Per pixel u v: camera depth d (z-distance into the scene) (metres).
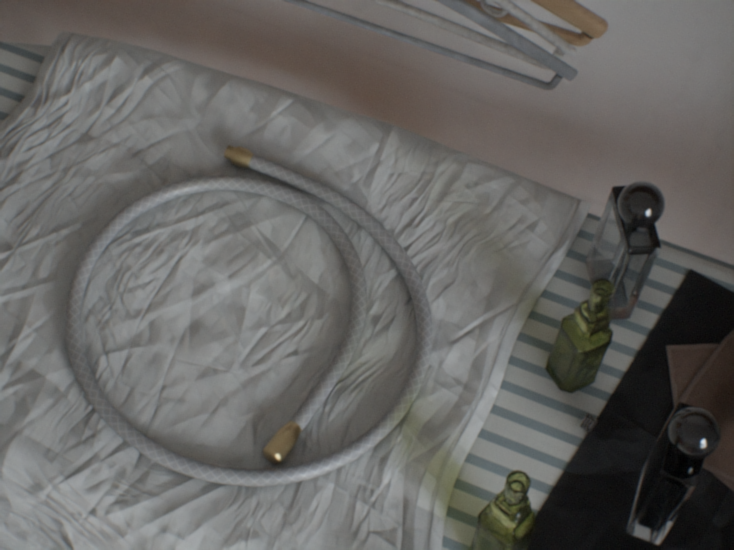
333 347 1.014
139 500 0.934
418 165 1.108
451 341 1.022
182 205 1.073
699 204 1.325
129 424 0.956
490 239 1.076
